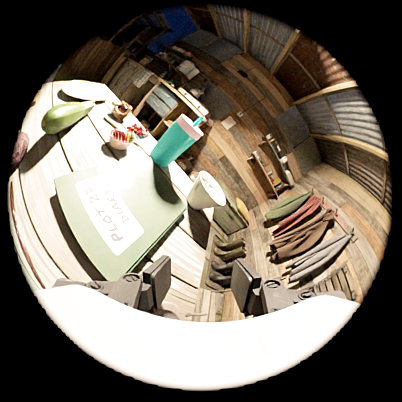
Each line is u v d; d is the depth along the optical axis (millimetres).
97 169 125
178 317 79
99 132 166
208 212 372
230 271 1313
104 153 164
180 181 338
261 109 1302
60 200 63
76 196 85
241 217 1726
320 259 503
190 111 1487
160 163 285
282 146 1479
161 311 75
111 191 133
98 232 94
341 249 411
